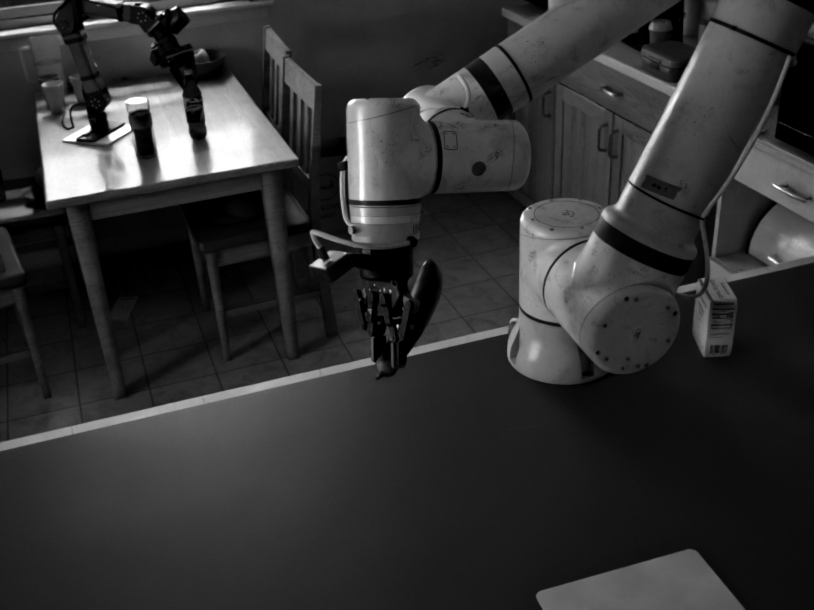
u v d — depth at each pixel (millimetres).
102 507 1507
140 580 1368
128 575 1377
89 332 3682
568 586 1314
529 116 4001
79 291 3976
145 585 1359
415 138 1308
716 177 1434
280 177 3107
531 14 3840
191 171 2996
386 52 4271
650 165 1455
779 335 1834
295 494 1510
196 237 3258
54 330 3709
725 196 2987
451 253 4099
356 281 3926
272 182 3106
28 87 3839
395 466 1557
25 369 3476
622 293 1459
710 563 1339
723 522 1407
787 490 1459
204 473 1567
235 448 1619
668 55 2985
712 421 1615
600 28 1446
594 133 3524
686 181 1429
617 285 1474
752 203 3036
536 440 1596
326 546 1407
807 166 2549
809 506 1427
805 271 2044
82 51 3177
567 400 1688
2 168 3943
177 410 1723
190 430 1670
